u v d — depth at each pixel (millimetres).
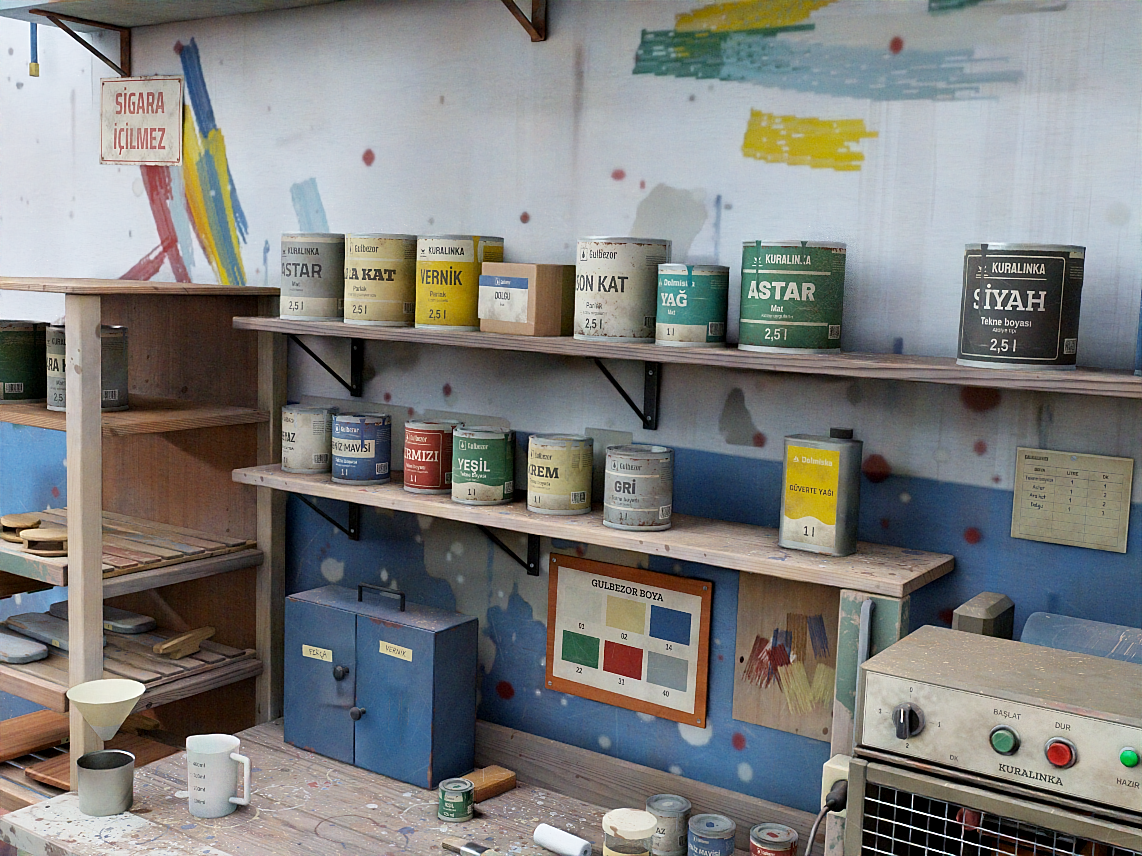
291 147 2690
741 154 2110
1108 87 1787
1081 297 1829
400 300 2339
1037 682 1474
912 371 1735
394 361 2574
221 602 2851
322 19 2613
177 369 2874
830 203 2030
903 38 1944
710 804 2166
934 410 1961
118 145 3004
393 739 2376
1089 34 1796
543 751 2358
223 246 2831
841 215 2021
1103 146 1797
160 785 2323
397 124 2522
